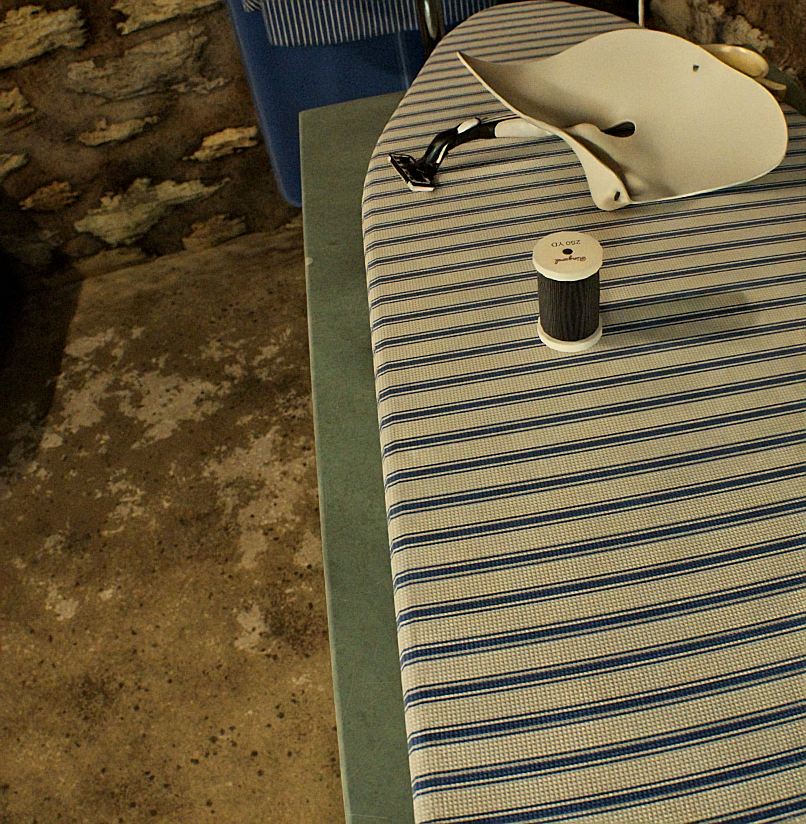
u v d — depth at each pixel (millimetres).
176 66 1779
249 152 1989
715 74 468
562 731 258
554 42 602
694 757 244
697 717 253
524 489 327
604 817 236
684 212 433
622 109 488
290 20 1158
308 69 1540
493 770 253
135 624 1407
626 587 291
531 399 359
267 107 1582
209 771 1203
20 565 1532
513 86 483
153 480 1633
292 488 1567
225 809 1157
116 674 1342
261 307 1950
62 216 2039
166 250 2160
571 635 282
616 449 333
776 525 296
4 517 1624
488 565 307
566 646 279
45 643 1402
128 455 1690
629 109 486
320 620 1365
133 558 1507
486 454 342
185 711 1280
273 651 1337
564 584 296
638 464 326
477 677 277
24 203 1970
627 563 297
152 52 1741
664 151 469
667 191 443
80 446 1731
